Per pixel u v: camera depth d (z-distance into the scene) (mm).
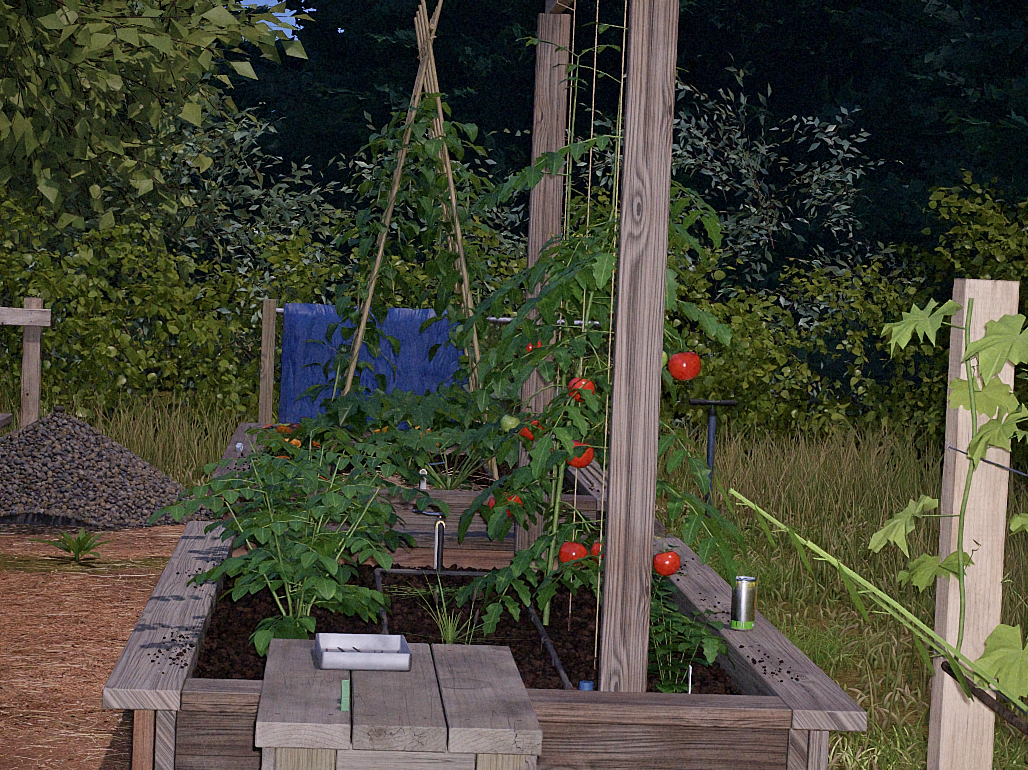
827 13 19083
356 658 4137
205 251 21179
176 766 4697
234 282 16786
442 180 9689
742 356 16603
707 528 5682
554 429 5279
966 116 18778
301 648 4334
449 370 13358
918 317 4014
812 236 18835
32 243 15771
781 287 18517
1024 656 3669
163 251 17096
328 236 19977
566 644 5857
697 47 19450
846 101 18819
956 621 4185
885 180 17939
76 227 16409
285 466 5877
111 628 8890
